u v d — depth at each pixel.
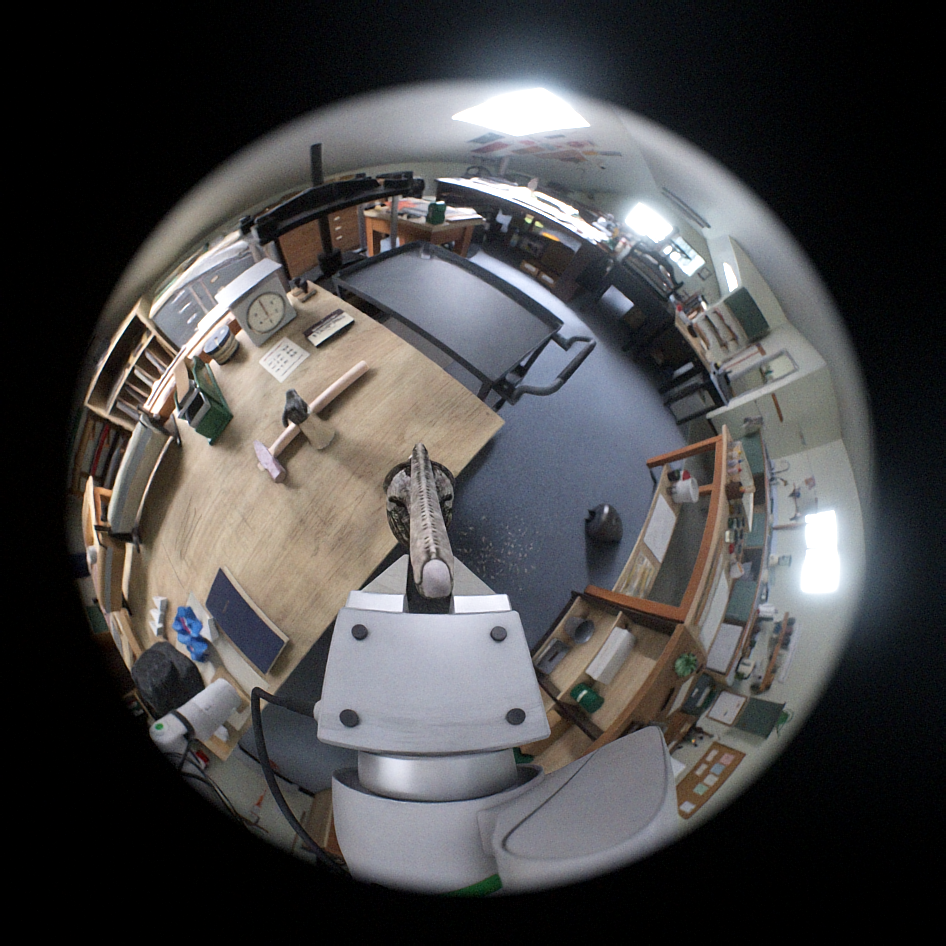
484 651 0.071
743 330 1.474
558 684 1.008
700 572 0.729
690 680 0.543
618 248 1.175
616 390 1.828
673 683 0.516
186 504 0.287
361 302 0.966
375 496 0.415
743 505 0.782
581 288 1.822
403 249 0.614
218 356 0.315
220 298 0.208
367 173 0.805
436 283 0.609
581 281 1.550
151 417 0.173
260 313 0.321
